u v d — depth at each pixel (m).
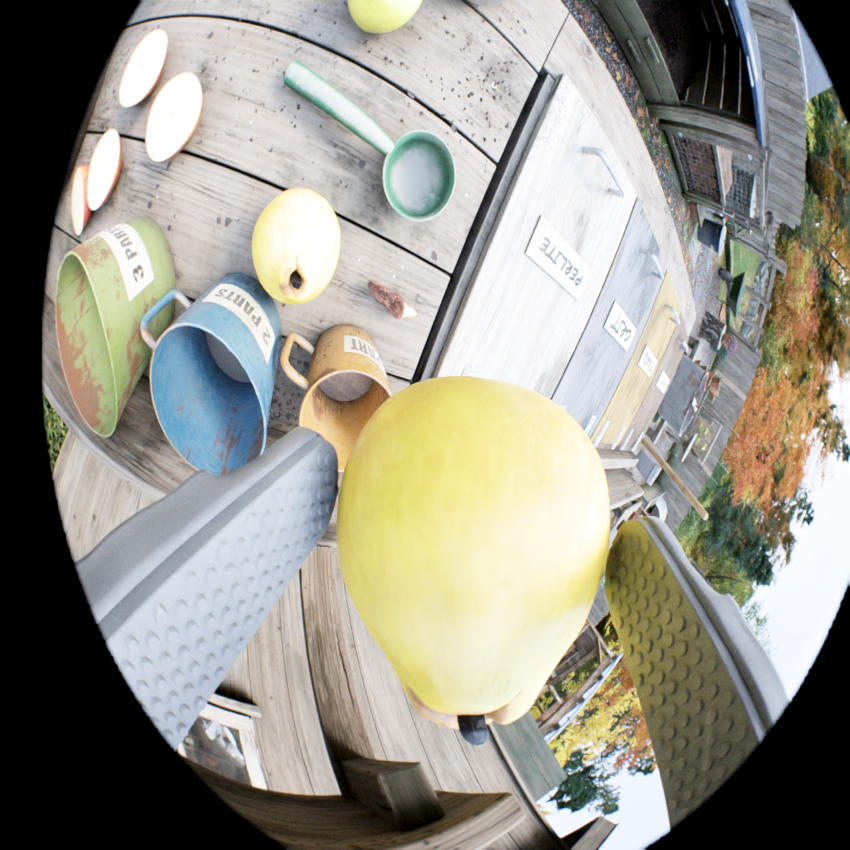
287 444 0.052
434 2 0.192
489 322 0.377
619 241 0.435
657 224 0.502
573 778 6.016
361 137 0.211
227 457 0.185
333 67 0.187
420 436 0.053
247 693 0.288
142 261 0.107
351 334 0.284
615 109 0.339
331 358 0.238
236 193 0.190
